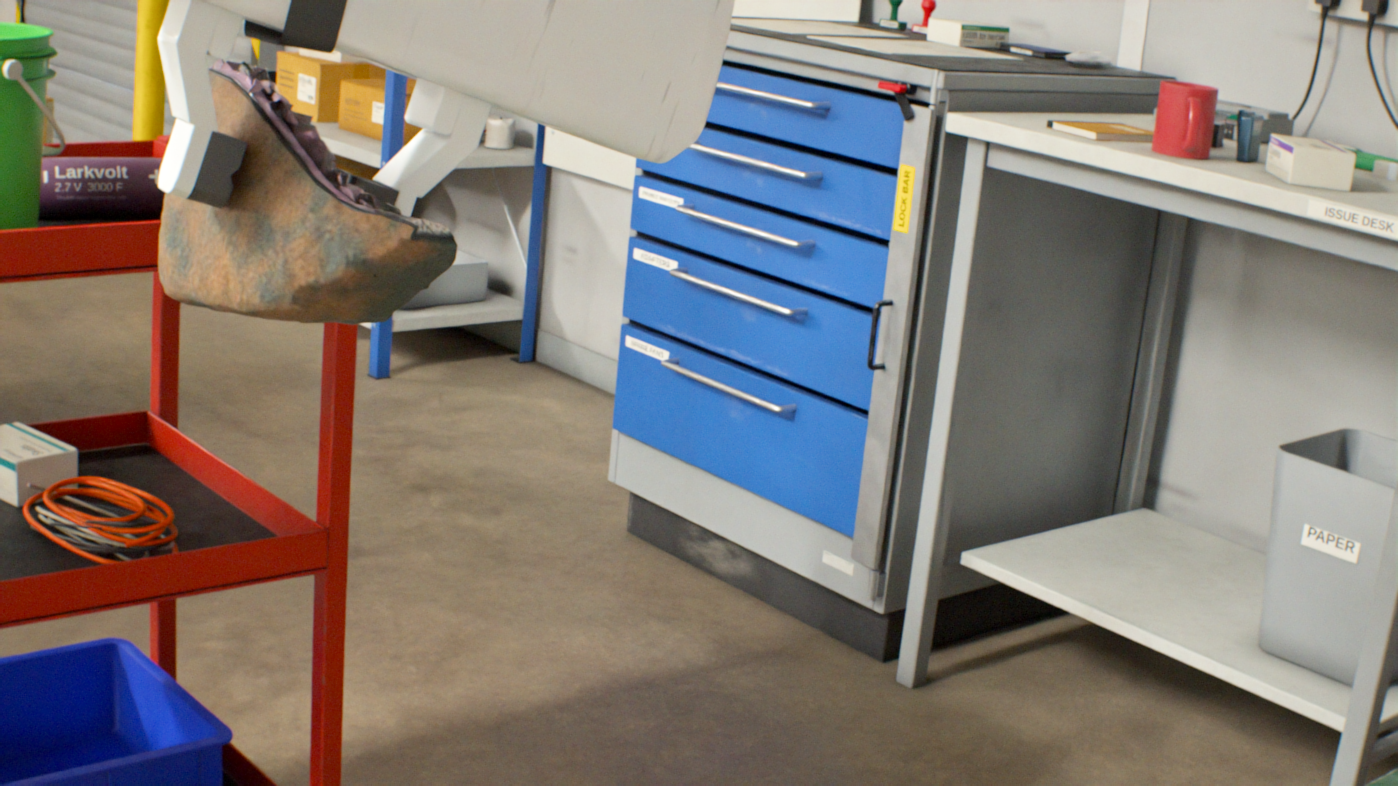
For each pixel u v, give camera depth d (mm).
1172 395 3195
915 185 2762
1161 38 3129
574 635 3006
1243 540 3111
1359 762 2311
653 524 3437
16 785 1757
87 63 6523
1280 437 3034
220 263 459
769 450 3085
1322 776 2730
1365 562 2457
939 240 2801
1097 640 3193
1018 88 2821
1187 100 2459
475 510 3533
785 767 2622
